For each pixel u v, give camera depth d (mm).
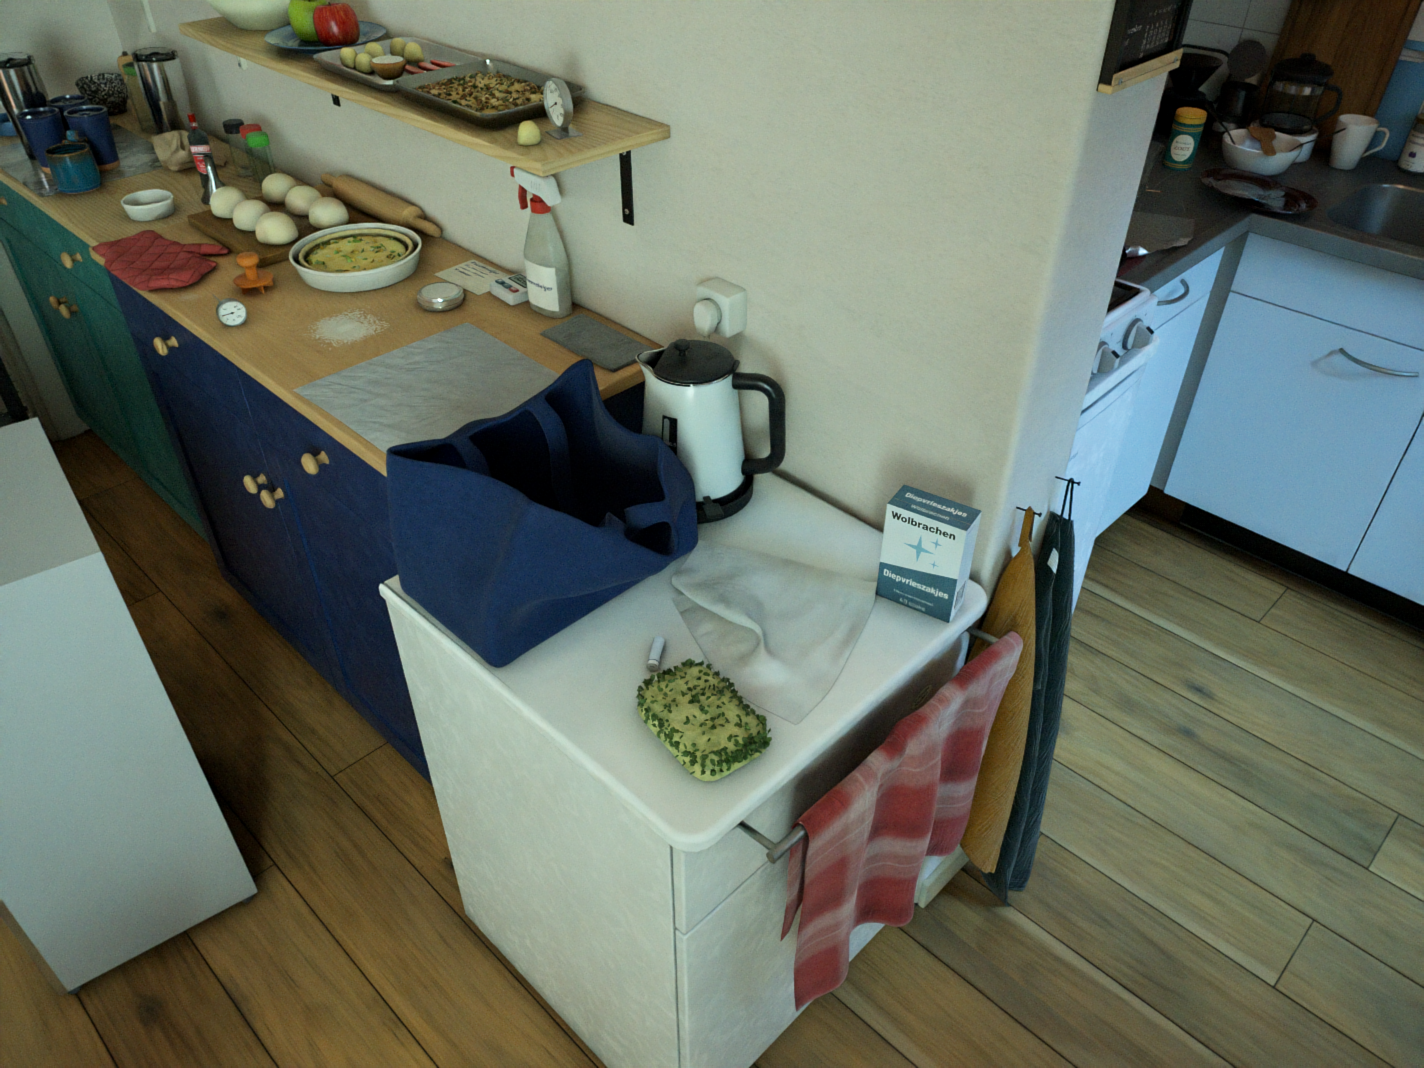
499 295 1828
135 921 1771
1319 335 2243
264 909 1904
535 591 1225
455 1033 1727
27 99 2351
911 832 1351
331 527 1783
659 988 1344
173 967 1816
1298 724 2265
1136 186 1217
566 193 1714
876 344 1387
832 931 1321
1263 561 2701
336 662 2120
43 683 1460
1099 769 2166
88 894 1685
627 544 1221
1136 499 2634
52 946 1693
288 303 1816
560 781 1266
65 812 1584
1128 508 2618
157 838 1712
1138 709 2297
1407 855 2006
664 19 1397
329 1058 1695
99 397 2792
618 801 1167
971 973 1814
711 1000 1362
